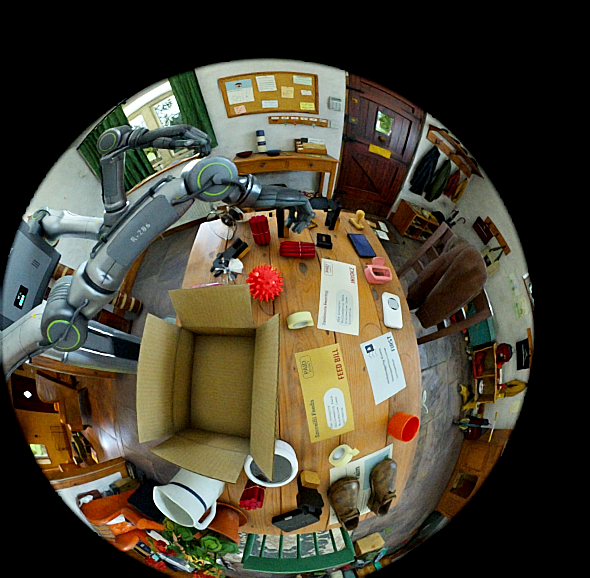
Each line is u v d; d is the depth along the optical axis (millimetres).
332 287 377
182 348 310
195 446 213
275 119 452
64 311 78
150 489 601
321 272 395
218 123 444
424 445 628
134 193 886
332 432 276
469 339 802
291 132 596
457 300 235
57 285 71
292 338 351
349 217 466
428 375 855
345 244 421
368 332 335
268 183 1223
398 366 297
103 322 916
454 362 803
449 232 207
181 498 111
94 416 1008
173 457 159
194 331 337
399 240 1320
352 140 537
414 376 281
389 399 278
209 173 115
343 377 312
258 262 424
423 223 1010
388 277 333
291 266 409
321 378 316
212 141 609
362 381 303
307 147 694
